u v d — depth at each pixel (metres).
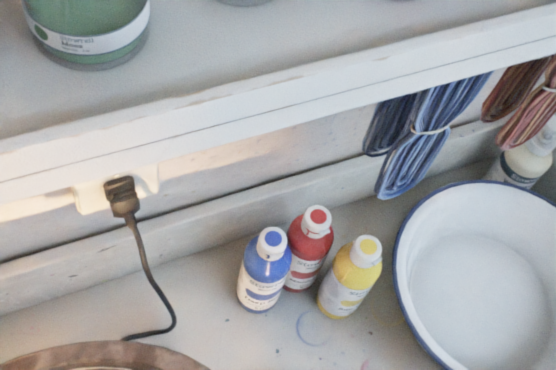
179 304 0.809
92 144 0.289
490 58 0.369
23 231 0.686
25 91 0.313
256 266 0.709
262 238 0.686
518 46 0.372
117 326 0.786
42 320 0.778
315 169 0.839
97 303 0.796
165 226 0.748
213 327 0.800
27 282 0.725
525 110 0.593
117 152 0.304
